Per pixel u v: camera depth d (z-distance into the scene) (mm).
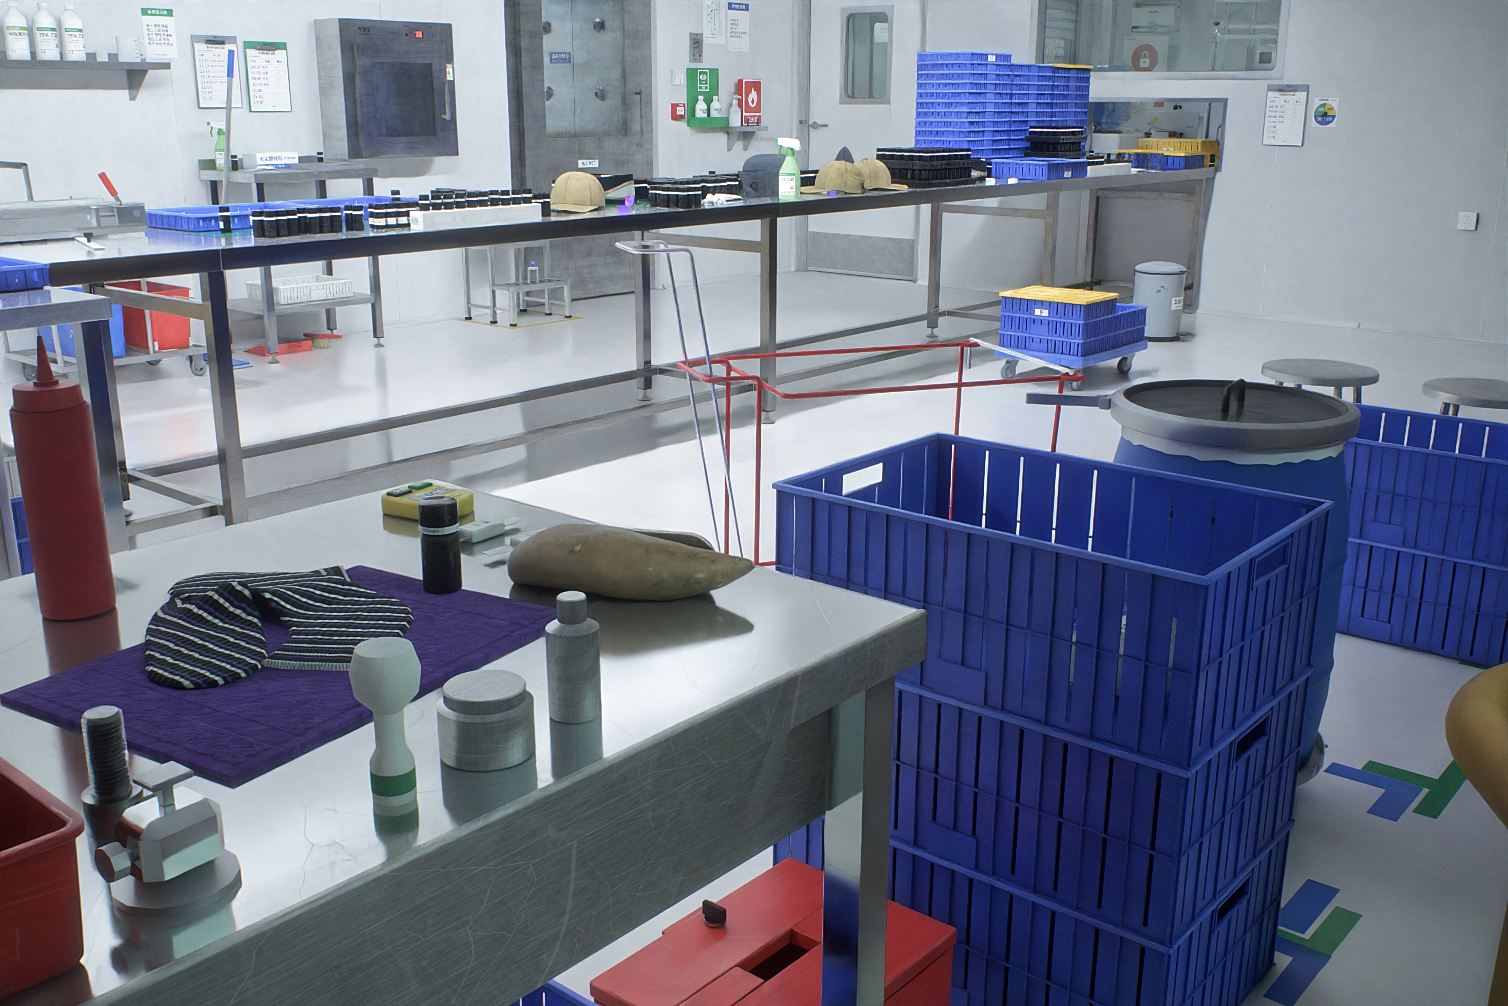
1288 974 1962
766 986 1572
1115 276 8447
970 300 8573
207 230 3894
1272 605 1695
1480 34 6927
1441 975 1962
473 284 7876
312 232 3807
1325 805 2438
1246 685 1677
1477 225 7119
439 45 7131
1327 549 2172
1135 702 1591
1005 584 1670
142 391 5839
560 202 4590
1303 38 7468
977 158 6563
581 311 8068
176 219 3920
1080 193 8478
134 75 6172
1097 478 1992
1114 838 1643
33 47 5878
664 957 1624
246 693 900
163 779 665
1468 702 1881
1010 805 1734
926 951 1638
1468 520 2998
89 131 6118
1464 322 7255
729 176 5368
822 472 1936
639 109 8600
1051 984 1748
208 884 676
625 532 1077
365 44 6807
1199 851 1652
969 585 1704
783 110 9629
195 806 676
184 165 6474
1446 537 3035
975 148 6778
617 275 8716
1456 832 2348
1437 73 7089
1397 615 3138
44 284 2721
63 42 5847
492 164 7823
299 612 1025
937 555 1725
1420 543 3073
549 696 872
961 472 2138
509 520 1266
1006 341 6061
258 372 6250
